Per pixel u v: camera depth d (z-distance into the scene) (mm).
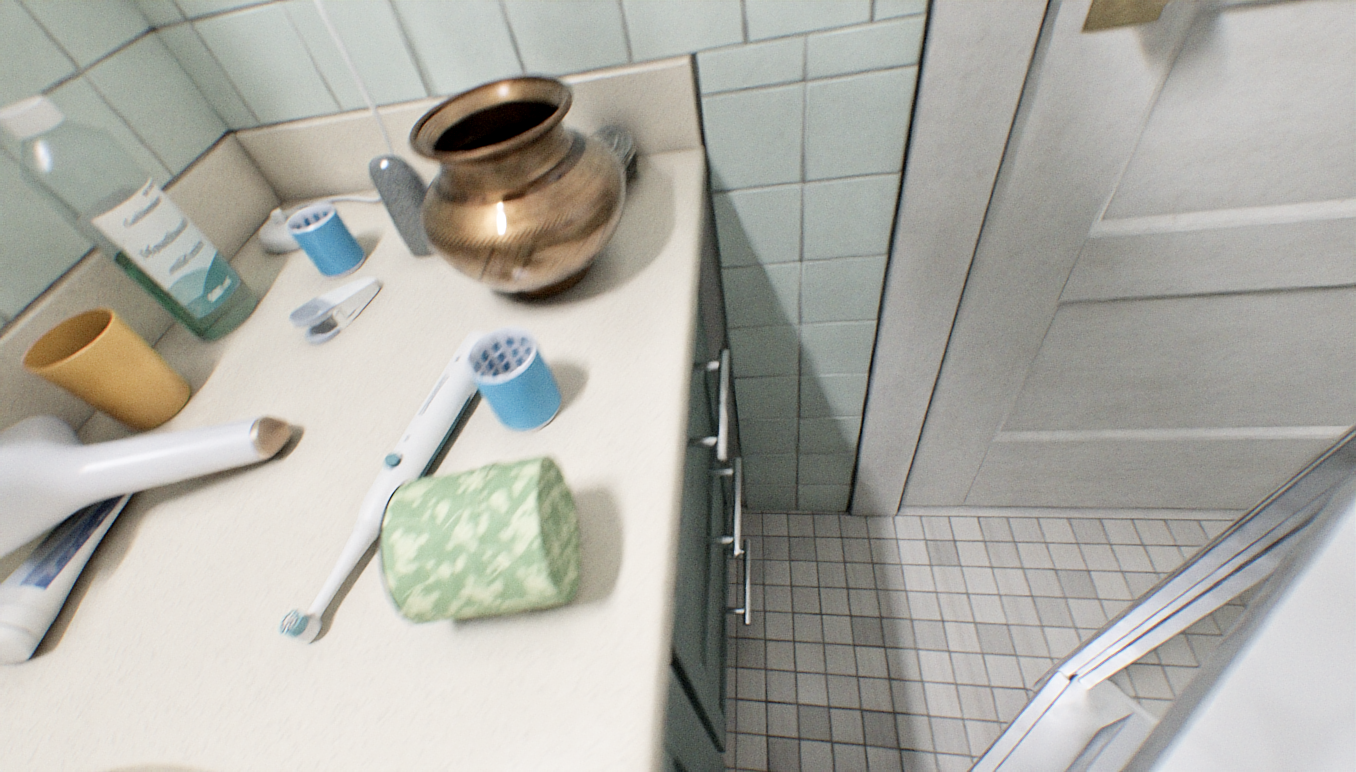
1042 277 717
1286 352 777
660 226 540
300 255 642
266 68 619
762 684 1027
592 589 325
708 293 801
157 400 485
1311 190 609
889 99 568
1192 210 641
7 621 353
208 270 538
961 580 1073
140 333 568
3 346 466
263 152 687
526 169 407
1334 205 614
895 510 1153
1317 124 560
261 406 486
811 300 776
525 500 278
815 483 1131
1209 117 567
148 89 595
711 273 773
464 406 424
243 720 317
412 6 555
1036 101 563
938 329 775
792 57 550
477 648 316
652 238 530
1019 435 969
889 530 1159
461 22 561
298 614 330
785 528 1206
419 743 291
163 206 501
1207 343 781
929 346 801
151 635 363
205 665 342
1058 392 887
